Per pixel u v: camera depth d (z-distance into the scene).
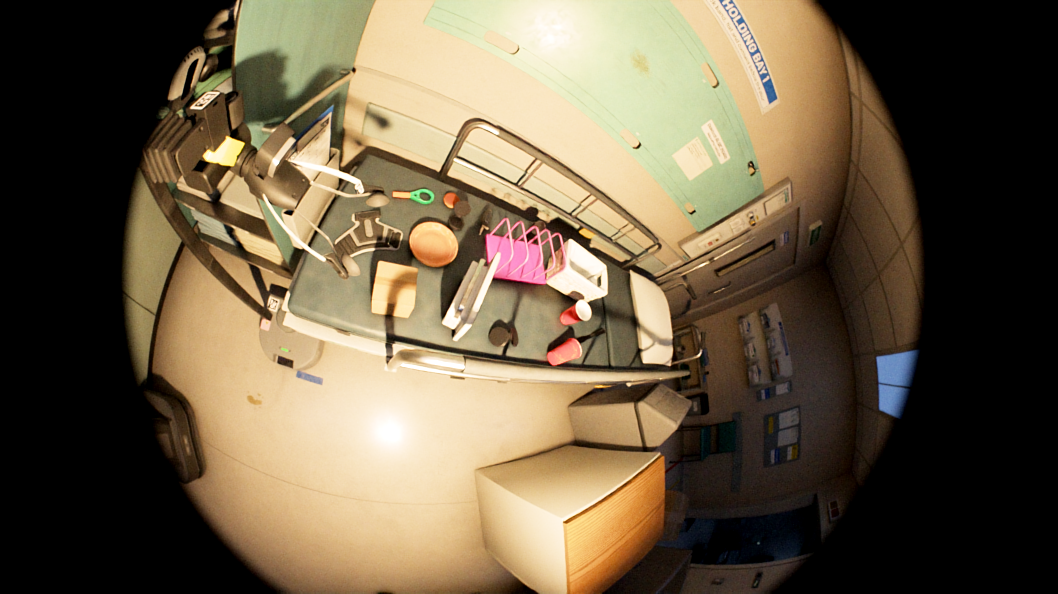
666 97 0.602
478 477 1.036
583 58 0.533
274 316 0.698
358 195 0.298
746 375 2.085
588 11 0.387
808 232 1.040
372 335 0.535
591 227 1.302
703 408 2.261
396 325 0.575
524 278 0.884
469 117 0.771
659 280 1.868
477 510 0.963
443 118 0.765
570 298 1.016
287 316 0.451
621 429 1.252
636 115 0.692
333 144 0.666
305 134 0.312
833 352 1.032
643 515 0.680
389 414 0.992
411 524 0.731
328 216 0.550
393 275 0.524
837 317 1.082
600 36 0.457
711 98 0.548
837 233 0.876
